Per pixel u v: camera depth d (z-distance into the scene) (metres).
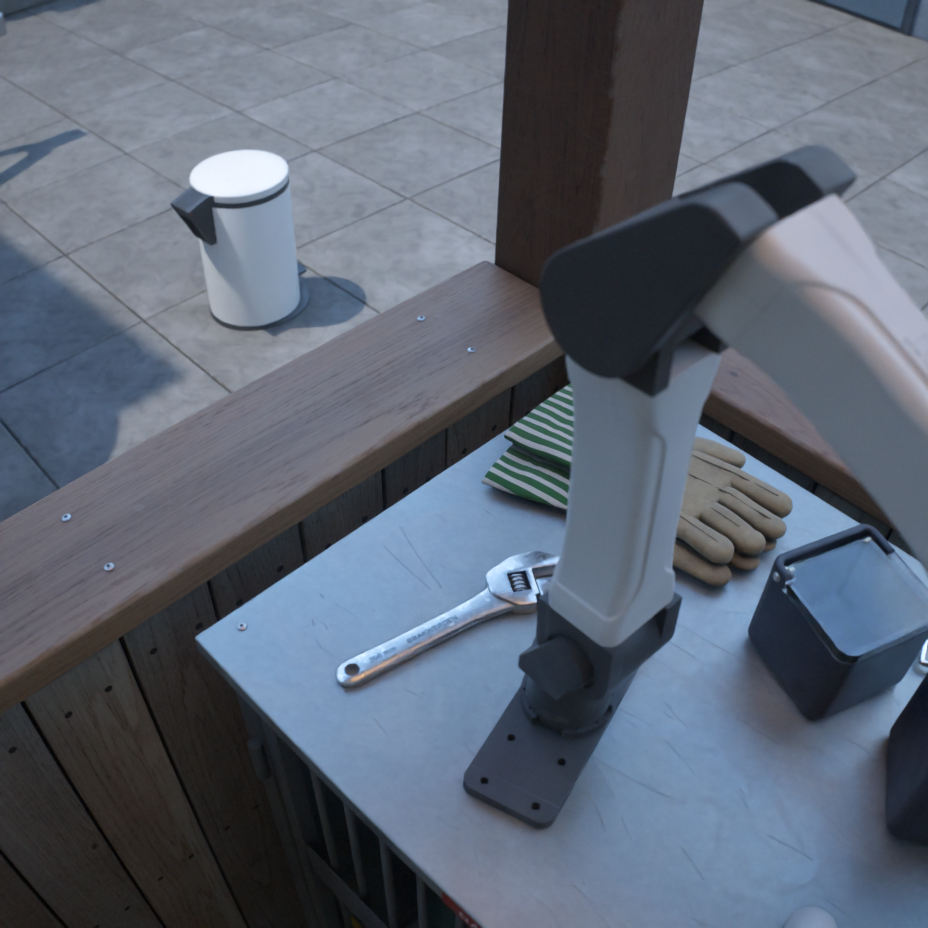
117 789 0.896
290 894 1.331
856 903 0.605
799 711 0.716
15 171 3.362
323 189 3.252
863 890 0.611
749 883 0.617
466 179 3.327
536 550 0.827
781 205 0.394
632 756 0.688
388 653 0.736
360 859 0.876
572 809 0.657
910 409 0.348
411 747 0.689
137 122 3.651
